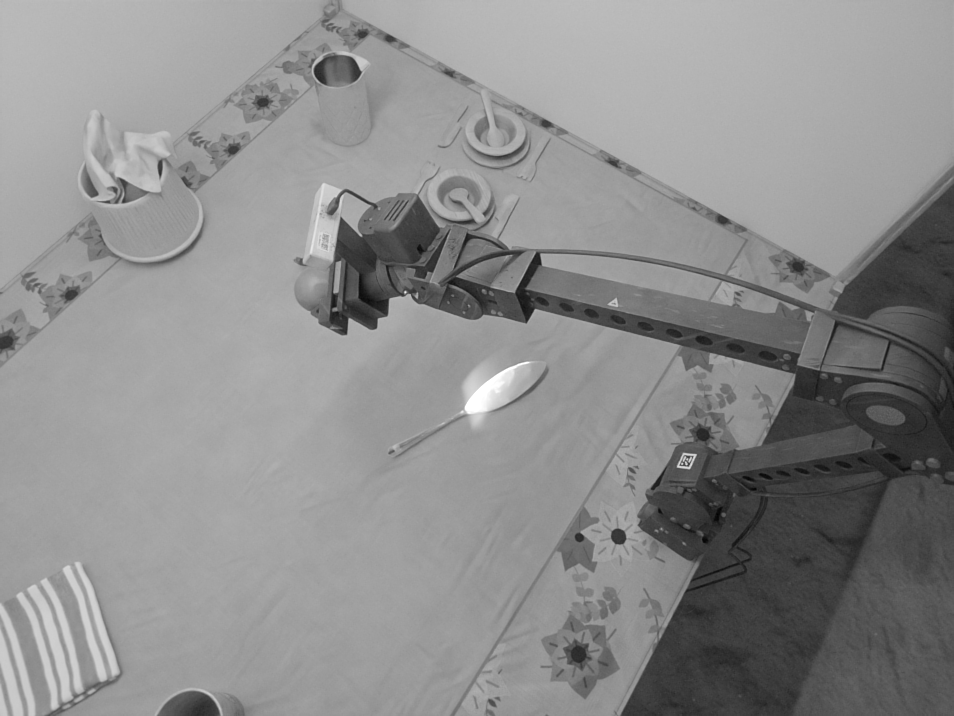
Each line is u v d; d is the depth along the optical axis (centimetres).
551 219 124.6
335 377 109.5
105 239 115.2
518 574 97.8
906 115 93.2
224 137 129.4
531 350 113.1
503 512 101.5
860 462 64.0
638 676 92.9
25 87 98.5
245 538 98.3
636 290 63.5
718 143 115.0
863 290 211.3
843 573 174.2
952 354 51.4
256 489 101.3
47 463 101.6
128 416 105.2
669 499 87.8
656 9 103.1
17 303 112.7
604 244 122.8
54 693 87.5
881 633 168.4
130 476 101.3
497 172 128.6
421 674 91.8
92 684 87.7
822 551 176.4
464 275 69.1
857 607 170.7
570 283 66.3
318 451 104.2
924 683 163.9
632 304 62.7
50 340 110.0
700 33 101.8
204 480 101.5
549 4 113.7
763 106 104.9
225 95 133.0
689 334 60.3
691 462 86.0
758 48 98.3
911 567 175.5
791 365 56.9
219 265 117.4
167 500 100.1
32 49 96.4
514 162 128.3
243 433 104.9
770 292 57.0
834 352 53.2
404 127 132.3
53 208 113.7
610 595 97.2
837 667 164.6
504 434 106.7
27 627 91.0
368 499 101.4
